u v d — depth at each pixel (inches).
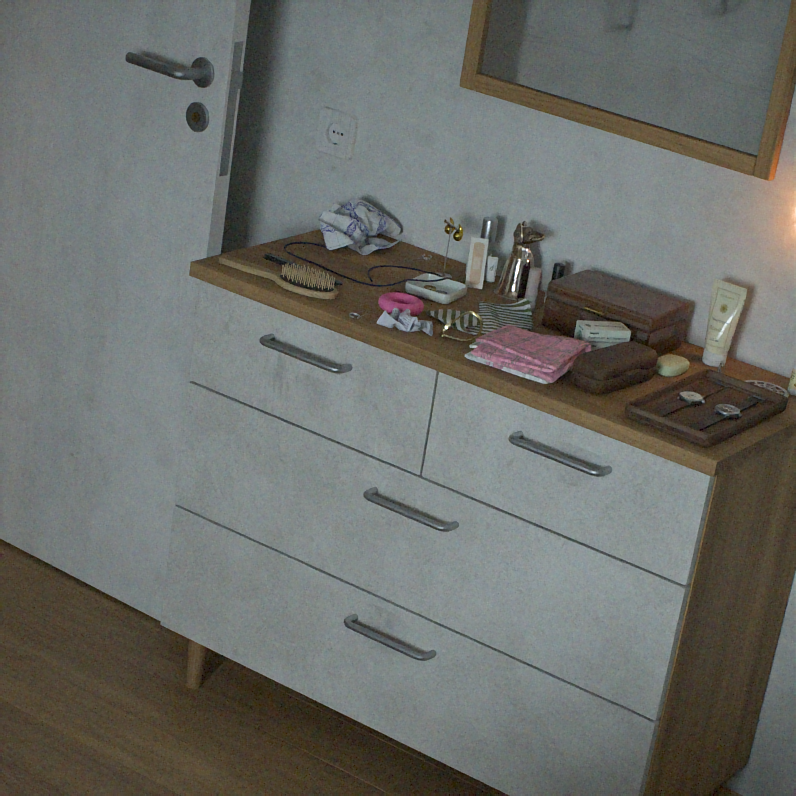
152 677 158.08
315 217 159.21
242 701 156.85
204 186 152.07
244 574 149.04
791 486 137.54
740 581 136.01
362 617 143.96
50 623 163.26
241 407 145.34
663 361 137.26
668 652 130.88
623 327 137.48
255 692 158.33
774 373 140.75
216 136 150.29
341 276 145.68
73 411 165.56
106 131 156.42
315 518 144.11
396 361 136.99
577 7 141.99
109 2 153.23
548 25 143.56
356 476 141.21
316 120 156.93
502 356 132.98
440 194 152.42
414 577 140.58
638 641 131.91
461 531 137.47
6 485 172.23
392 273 147.94
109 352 161.69
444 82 149.88
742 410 132.61
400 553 140.74
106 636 162.71
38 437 168.62
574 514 132.23
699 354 141.99
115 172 156.87
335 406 140.72
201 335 145.75
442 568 139.09
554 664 135.95
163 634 164.34
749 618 139.72
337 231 149.93
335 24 153.85
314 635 146.79
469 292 146.66
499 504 135.24
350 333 137.72
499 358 132.84
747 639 140.80
